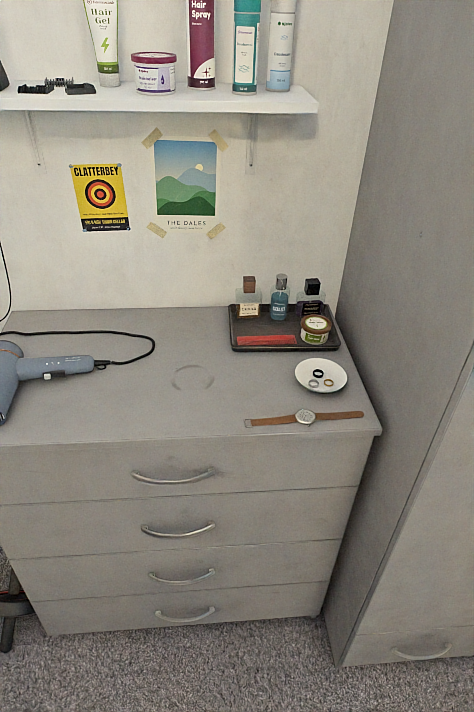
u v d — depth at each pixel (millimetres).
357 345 1102
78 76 904
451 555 973
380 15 884
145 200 1061
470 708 1306
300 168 1046
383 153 920
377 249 965
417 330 802
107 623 1338
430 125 738
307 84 945
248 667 1368
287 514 1078
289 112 817
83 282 1173
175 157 1009
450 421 714
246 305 1134
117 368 1022
